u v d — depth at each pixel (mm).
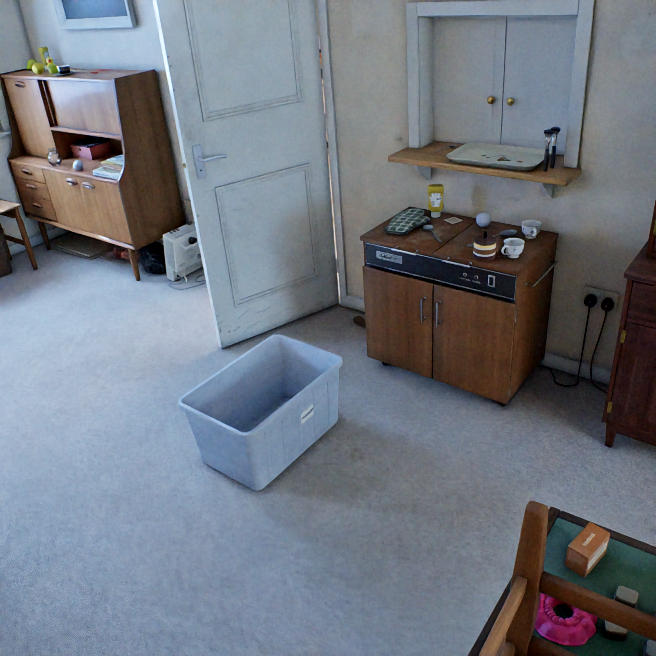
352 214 3358
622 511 2228
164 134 3940
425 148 2921
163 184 4035
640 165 2370
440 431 2683
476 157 2728
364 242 2782
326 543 2218
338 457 2594
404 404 2861
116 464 2659
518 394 2857
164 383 3154
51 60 4208
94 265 4508
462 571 2072
